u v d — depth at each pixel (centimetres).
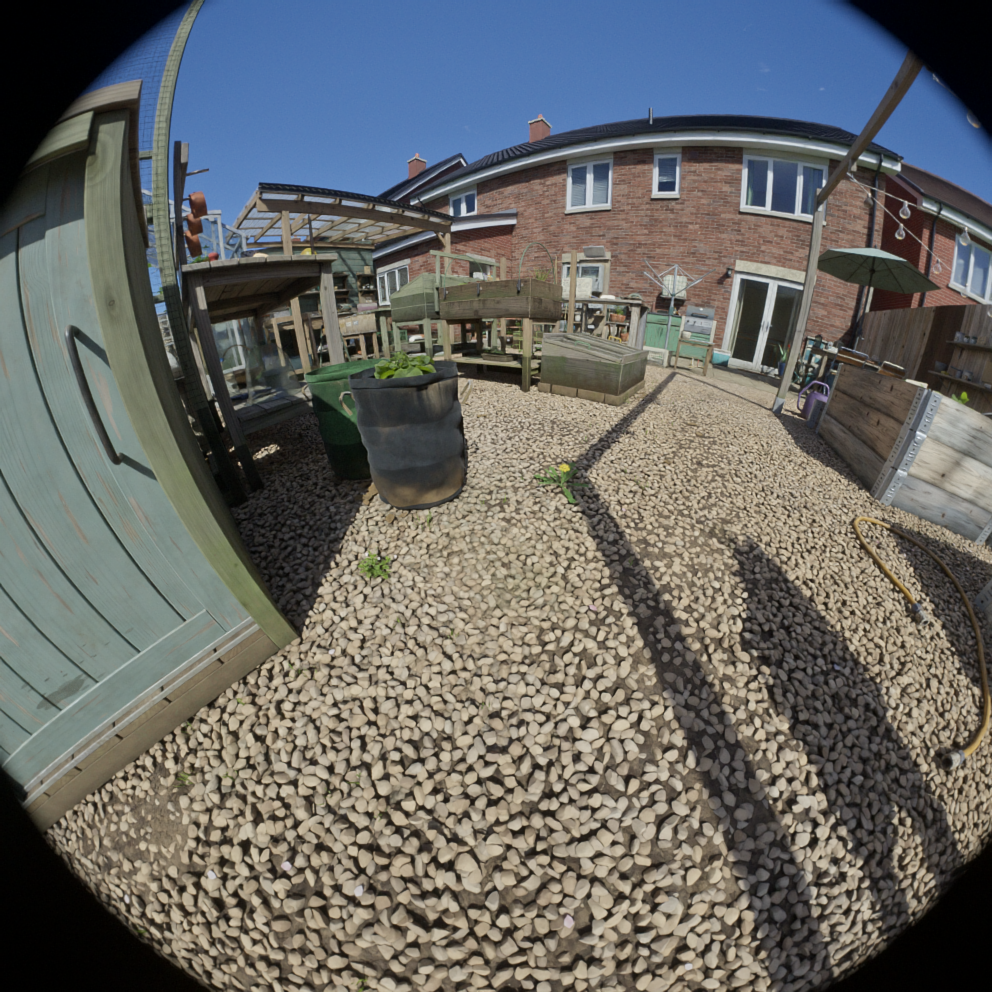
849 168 60.2
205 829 15.0
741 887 13.6
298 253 362.4
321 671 40.7
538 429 139.8
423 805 27.1
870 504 87.4
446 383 69.8
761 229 374.9
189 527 27.0
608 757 32.5
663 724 35.4
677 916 12.9
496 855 22.1
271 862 15.6
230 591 33.5
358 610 54.5
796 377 459.2
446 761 31.6
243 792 21.9
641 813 24.9
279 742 29.7
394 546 70.0
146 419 20.0
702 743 31.8
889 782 15.6
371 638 49.3
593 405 178.9
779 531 73.1
